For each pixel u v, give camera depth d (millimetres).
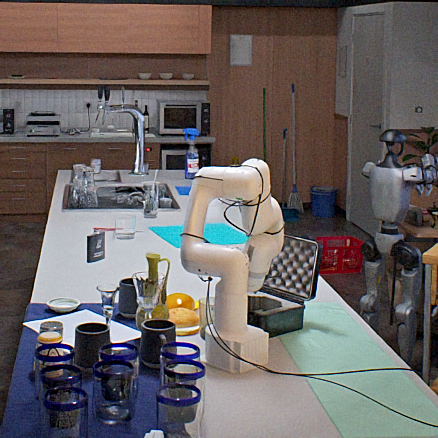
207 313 2111
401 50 7641
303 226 8545
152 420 1832
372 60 8147
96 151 8537
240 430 1793
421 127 7533
